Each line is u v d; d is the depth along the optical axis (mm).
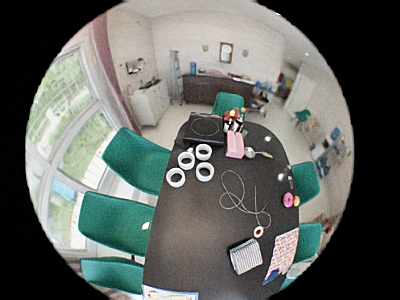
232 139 641
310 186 390
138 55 1127
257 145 683
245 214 413
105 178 1128
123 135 723
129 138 792
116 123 1264
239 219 401
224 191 500
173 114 2232
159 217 427
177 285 175
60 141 400
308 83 1019
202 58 1651
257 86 1752
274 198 434
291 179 481
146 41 1065
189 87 2047
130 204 683
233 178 541
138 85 1528
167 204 469
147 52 1308
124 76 1086
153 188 801
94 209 398
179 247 335
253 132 771
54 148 318
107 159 578
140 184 809
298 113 1893
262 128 810
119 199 563
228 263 257
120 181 1284
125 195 1161
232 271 217
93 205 399
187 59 1719
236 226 381
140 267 338
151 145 958
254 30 588
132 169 843
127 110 1241
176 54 1574
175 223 411
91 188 867
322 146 926
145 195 1180
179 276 221
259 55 1145
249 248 254
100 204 461
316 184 322
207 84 1910
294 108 2296
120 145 702
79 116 619
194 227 398
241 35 864
